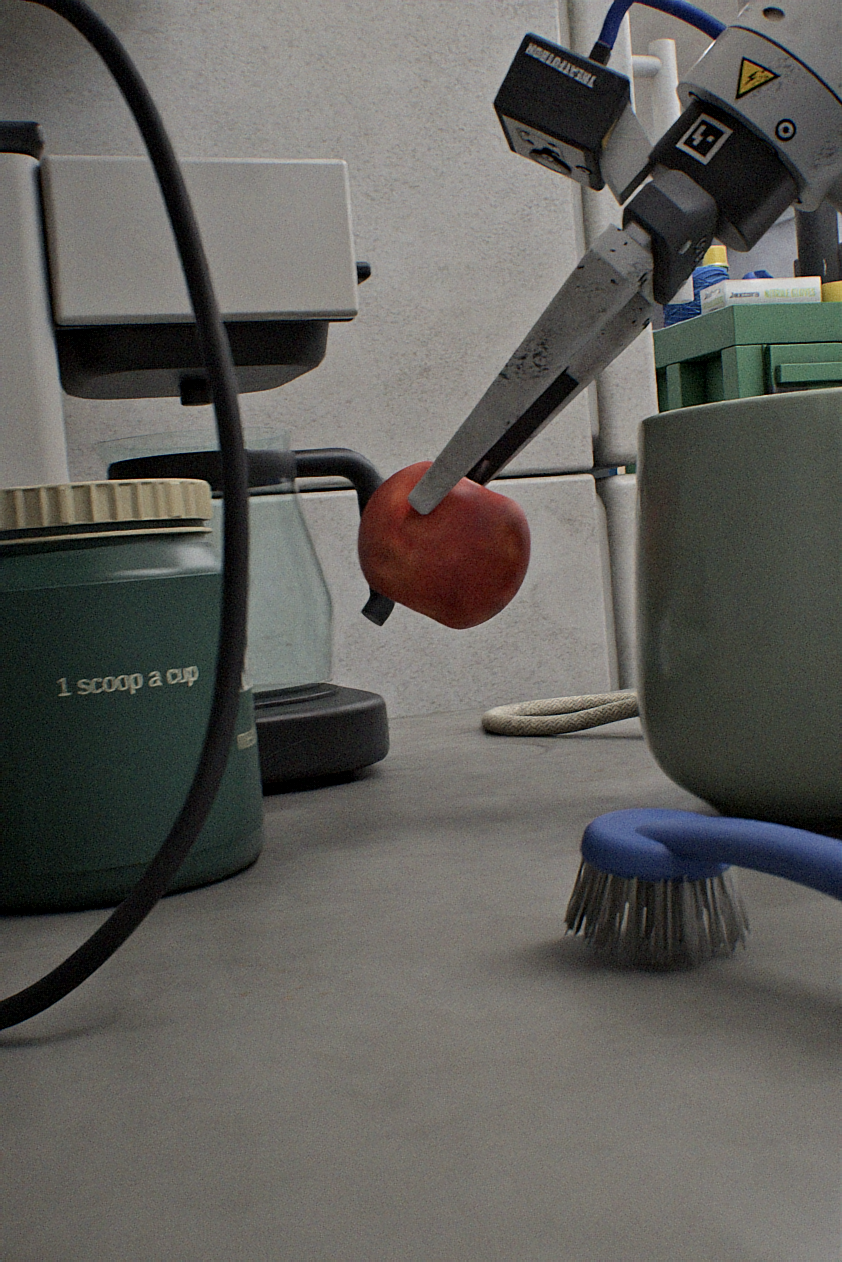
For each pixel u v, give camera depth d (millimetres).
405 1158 280
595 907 407
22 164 685
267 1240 251
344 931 456
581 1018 354
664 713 557
